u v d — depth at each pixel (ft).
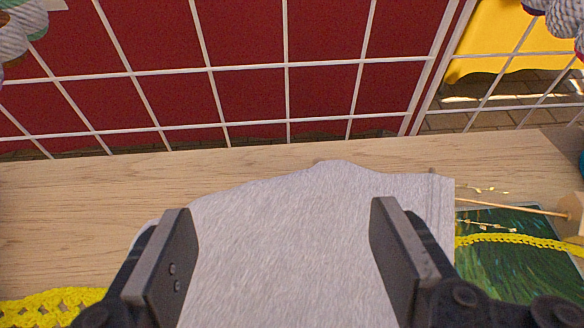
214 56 2.609
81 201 0.857
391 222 0.294
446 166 0.920
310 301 0.598
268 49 2.570
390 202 0.323
